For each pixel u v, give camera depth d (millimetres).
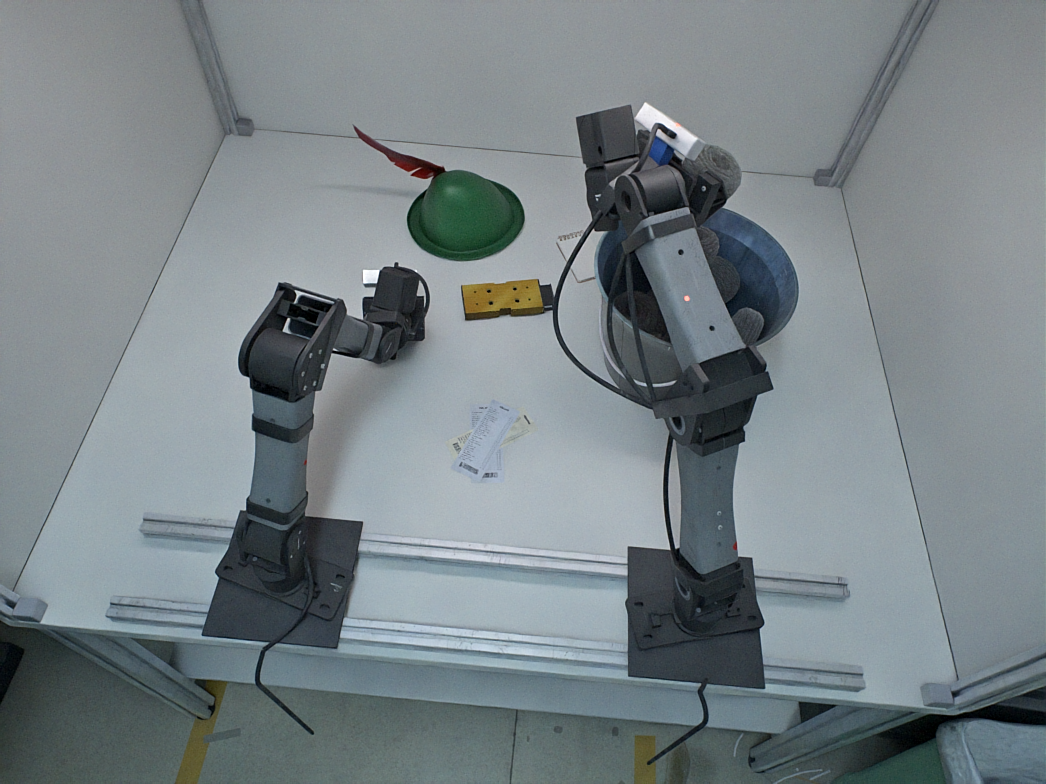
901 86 1416
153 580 1108
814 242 1560
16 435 1068
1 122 984
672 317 804
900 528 1205
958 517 1112
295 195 1574
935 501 1176
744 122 1571
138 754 1711
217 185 1581
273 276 1447
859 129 1529
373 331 1041
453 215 1439
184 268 1449
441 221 1454
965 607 1075
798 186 1655
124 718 1751
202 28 1461
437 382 1325
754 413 1316
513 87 1547
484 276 1469
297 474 933
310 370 865
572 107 1575
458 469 1229
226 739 1736
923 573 1164
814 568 1161
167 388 1295
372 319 1146
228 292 1420
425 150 1671
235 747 1727
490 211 1473
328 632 1041
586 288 1463
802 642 1097
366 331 1020
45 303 1106
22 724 1735
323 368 895
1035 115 1019
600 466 1245
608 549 1164
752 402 823
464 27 1447
